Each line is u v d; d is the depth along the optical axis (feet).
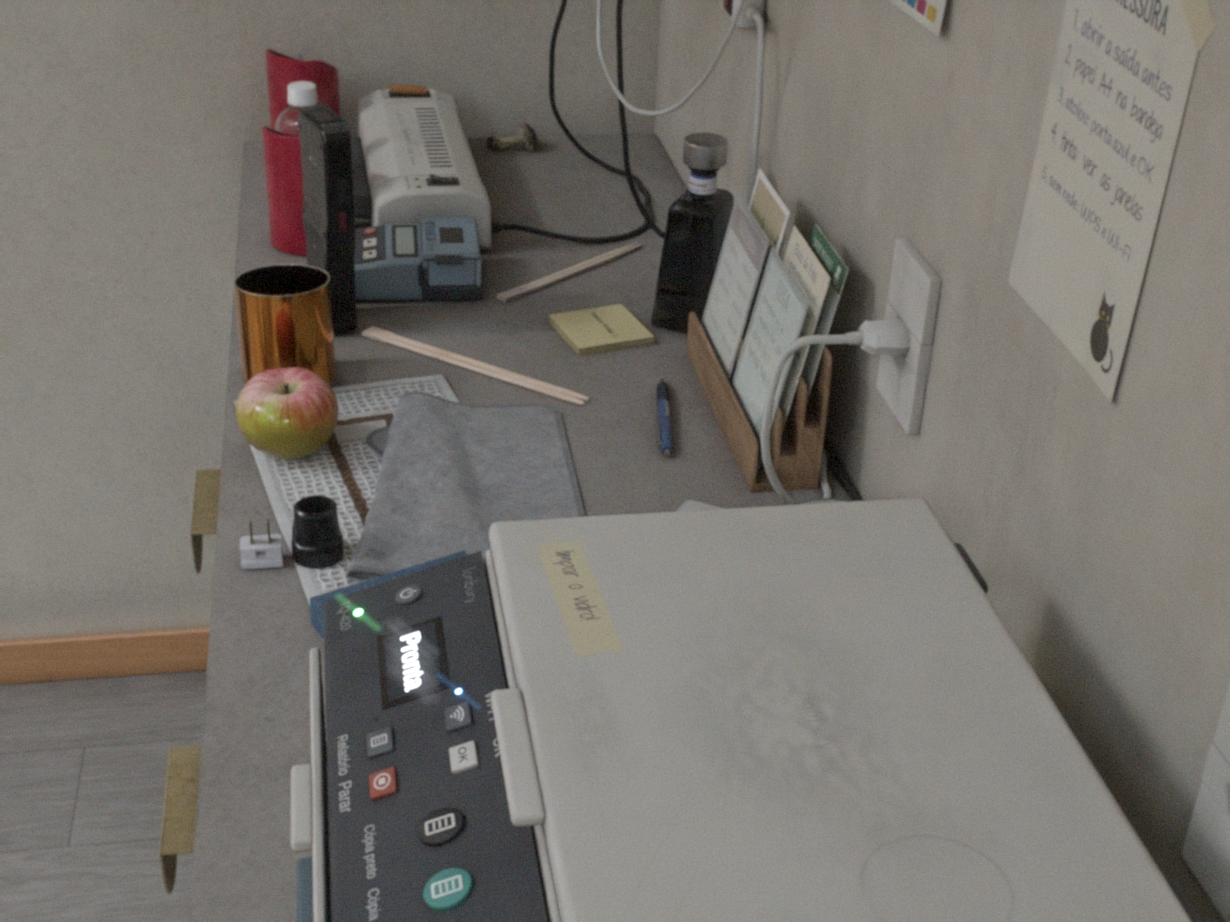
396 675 2.777
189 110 6.451
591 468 4.401
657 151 6.570
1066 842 2.319
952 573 2.896
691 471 4.408
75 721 7.390
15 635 7.512
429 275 5.212
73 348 6.865
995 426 3.425
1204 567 2.622
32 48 6.238
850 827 2.328
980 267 3.460
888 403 3.990
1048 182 3.099
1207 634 2.624
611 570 2.863
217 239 6.732
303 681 3.570
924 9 3.648
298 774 2.674
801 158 4.720
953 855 2.288
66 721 7.387
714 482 4.363
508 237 5.750
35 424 7.008
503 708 2.529
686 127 6.196
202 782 3.281
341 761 2.635
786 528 3.003
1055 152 3.065
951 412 3.666
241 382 4.747
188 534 7.398
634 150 6.569
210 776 3.298
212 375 7.030
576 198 6.095
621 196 6.130
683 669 2.628
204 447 7.194
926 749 2.481
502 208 5.982
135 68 6.337
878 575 2.882
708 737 2.486
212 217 6.682
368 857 2.438
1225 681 2.578
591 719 2.512
